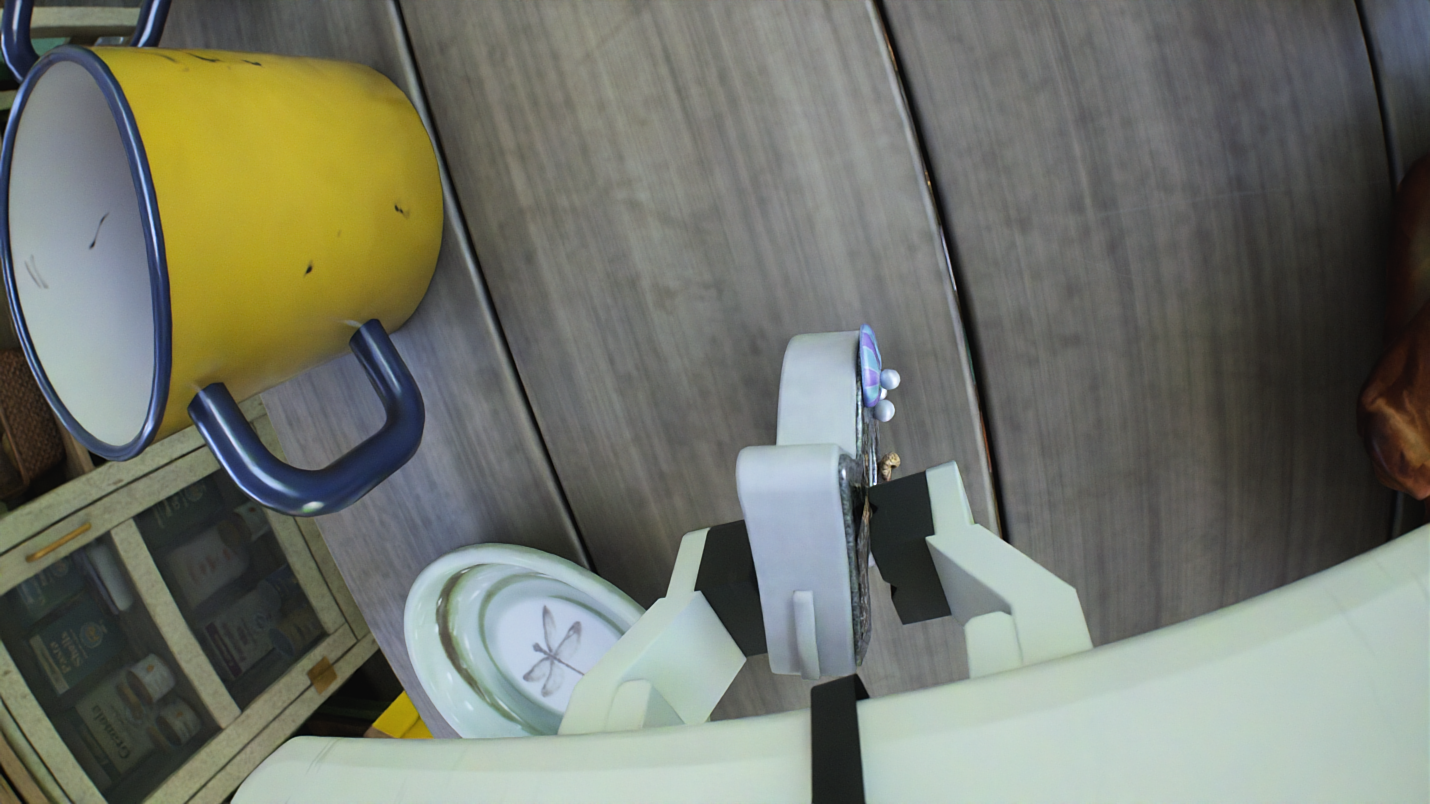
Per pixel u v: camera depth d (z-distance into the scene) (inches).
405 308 6.52
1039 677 2.22
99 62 3.08
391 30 5.92
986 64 4.69
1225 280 4.63
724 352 6.09
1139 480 5.38
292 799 3.29
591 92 5.63
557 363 6.61
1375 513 4.68
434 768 3.12
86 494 31.74
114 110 3.10
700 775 2.50
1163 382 5.06
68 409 4.54
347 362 7.42
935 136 4.99
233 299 4.10
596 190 5.92
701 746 2.65
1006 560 3.12
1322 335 4.46
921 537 3.58
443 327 6.86
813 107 5.18
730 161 5.52
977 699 2.27
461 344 6.86
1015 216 5.02
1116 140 4.58
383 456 5.25
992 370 5.47
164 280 3.45
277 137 4.33
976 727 2.15
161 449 37.62
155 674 33.51
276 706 41.20
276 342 4.78
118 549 33.22
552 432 6.89
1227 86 4.13
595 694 3.58
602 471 6.88
